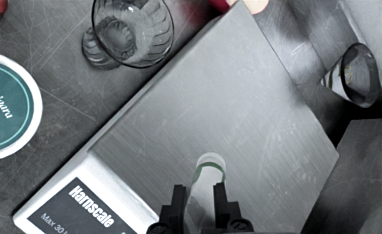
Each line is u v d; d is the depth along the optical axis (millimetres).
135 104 361
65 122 409
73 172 343
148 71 480
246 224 155
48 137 397
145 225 379
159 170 369
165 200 371
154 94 371
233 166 431
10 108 286
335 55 690
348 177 616
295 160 503
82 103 423
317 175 532
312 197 521
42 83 397
